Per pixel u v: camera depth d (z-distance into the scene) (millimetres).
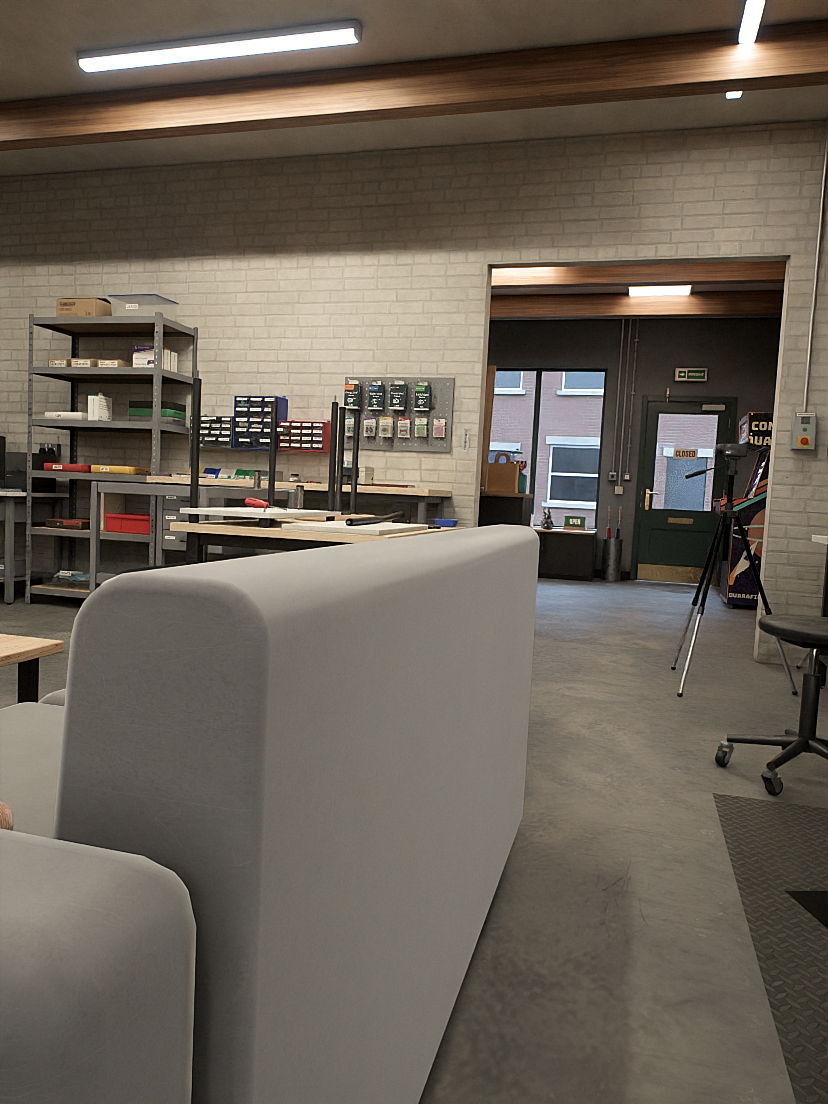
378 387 5013
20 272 5734
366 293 5050
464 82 3860
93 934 406
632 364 9122
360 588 669
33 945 389
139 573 516
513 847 1971
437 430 4938
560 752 2740
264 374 5273
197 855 505
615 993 1401
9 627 4499
